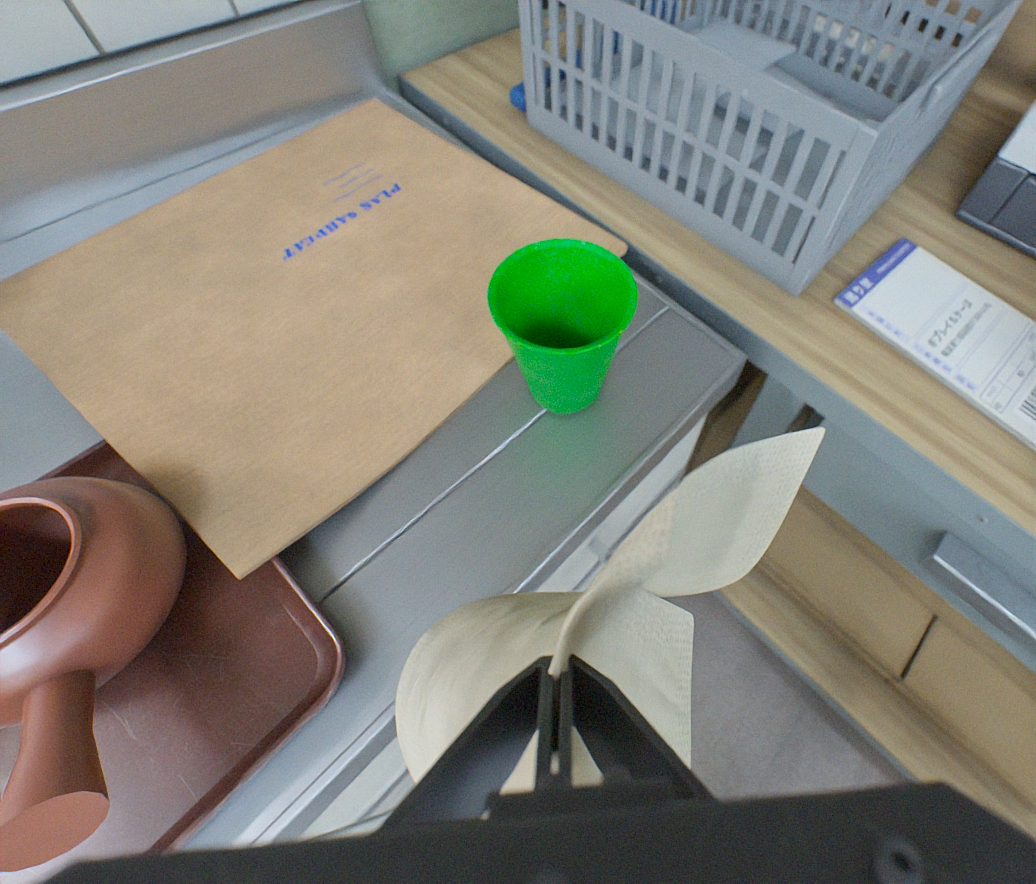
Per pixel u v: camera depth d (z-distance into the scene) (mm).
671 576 166
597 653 147
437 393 386
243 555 295
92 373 363
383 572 321
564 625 123
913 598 886
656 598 174
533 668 123
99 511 264
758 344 451
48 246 432
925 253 514
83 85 413
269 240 451
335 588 316
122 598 252
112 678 278
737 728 959
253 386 369
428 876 59
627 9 415
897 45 585
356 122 549
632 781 72
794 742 955
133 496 280
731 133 420
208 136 493
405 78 608
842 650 900
